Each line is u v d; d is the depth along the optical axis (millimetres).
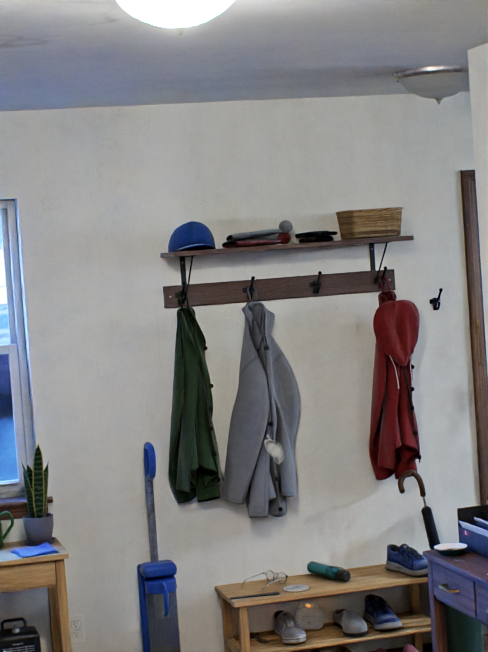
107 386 5898
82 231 5851
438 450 6281
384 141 6170
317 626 6010
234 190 6008
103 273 5878
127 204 5894
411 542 6262
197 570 6020
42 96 5340
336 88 5777
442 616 4785
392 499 6233
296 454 6115
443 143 6240
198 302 5966
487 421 6323
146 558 5963
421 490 6115
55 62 4462
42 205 5806
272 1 3636
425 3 3828
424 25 4224
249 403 5893
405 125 6193
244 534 6068
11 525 5707
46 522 5667
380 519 6222
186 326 5816
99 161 5859
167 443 5970
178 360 5843
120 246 5893
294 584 5938
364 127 6145
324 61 4900
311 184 6093
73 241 5843
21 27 3759
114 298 5893
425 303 6243
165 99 5743
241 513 6061
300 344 6103
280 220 6063
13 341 5920
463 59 5105
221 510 6039
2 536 5687
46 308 5823
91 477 5893
